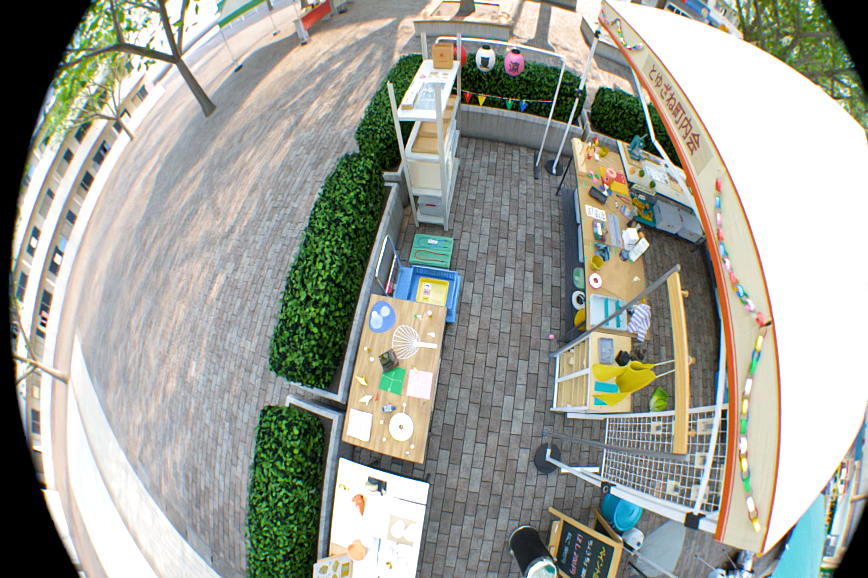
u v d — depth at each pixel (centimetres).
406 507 132.1
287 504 113.8
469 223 276.5
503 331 239.0
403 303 173.6
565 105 254.1
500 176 298.9
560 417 212.8
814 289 25.0
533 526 181.3
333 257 162.0
